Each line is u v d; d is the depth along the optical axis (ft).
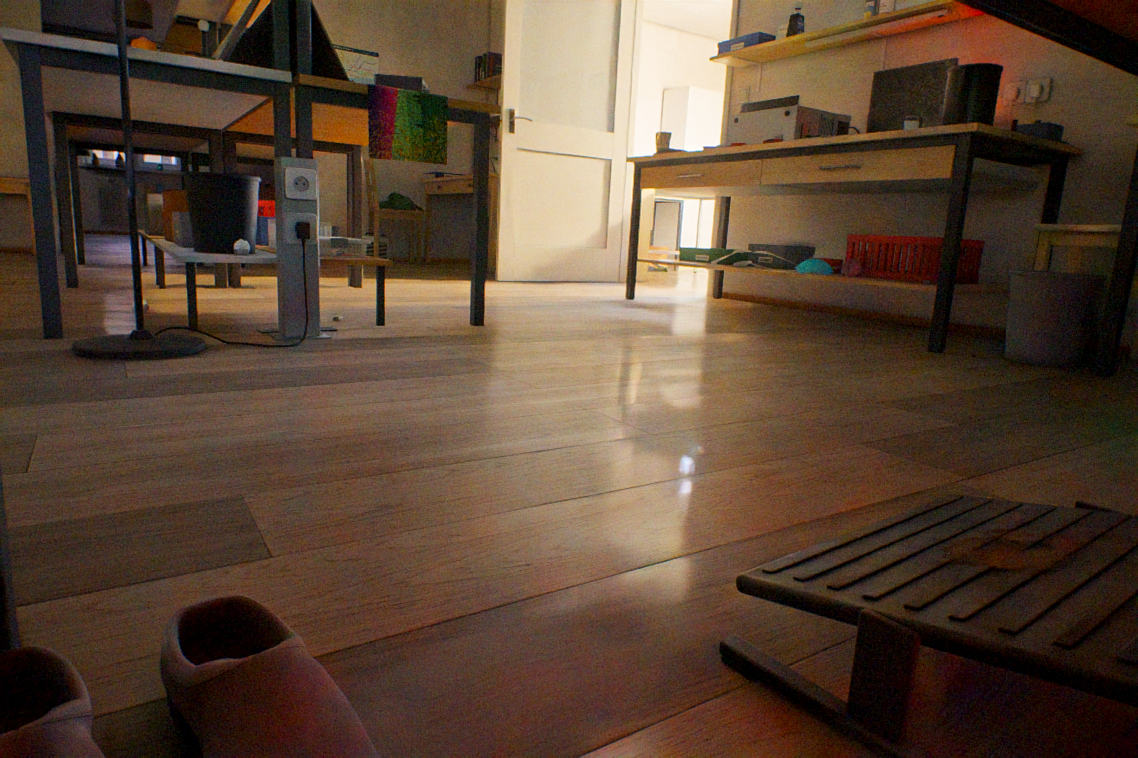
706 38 25.638
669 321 9.486
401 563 2.333
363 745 1.305
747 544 2.618
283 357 5.674
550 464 3.405
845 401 5.130
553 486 3.113
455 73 20.833
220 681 1.343
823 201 11.738
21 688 1.506
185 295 9.576
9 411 3.810
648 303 11.907
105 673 1.703
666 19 23.828
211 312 8.062
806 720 1.665
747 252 11.665
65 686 1.412
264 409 4.112
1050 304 7.114
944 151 7.634
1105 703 1.787
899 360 7.166
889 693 1.525
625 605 2.142
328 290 11.277
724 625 2.059
